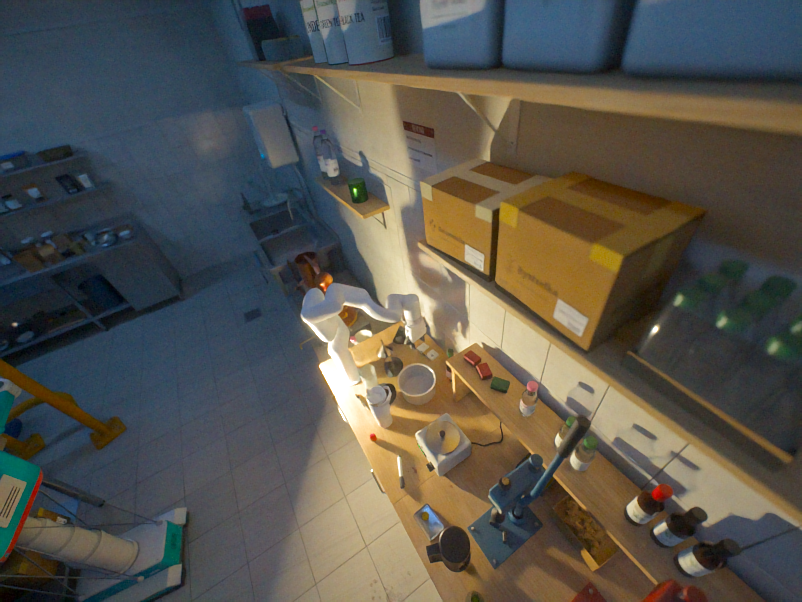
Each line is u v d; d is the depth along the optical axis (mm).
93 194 3624
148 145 3644
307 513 2134
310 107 1995
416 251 1608
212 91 3682
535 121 736
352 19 860
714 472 745
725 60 316
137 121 3496
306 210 3484
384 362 1781
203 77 3582
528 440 1100
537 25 459
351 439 2470
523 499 864
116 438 2763
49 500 2439
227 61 3614
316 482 2272
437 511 1266
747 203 494
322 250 2849
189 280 4498
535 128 744
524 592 1062
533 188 653
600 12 388
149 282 3831
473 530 1196
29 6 2780
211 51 3505
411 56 915
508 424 1150
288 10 1629
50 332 3629
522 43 491
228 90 3750
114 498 2383
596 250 494
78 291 4026
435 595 1752
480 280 813
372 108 1345
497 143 860
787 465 439
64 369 3496
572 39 425
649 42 356
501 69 562
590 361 599
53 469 2627
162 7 3156
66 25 2922
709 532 834
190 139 3806
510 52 516
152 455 2598
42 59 2961
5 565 1738
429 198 838
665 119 534
